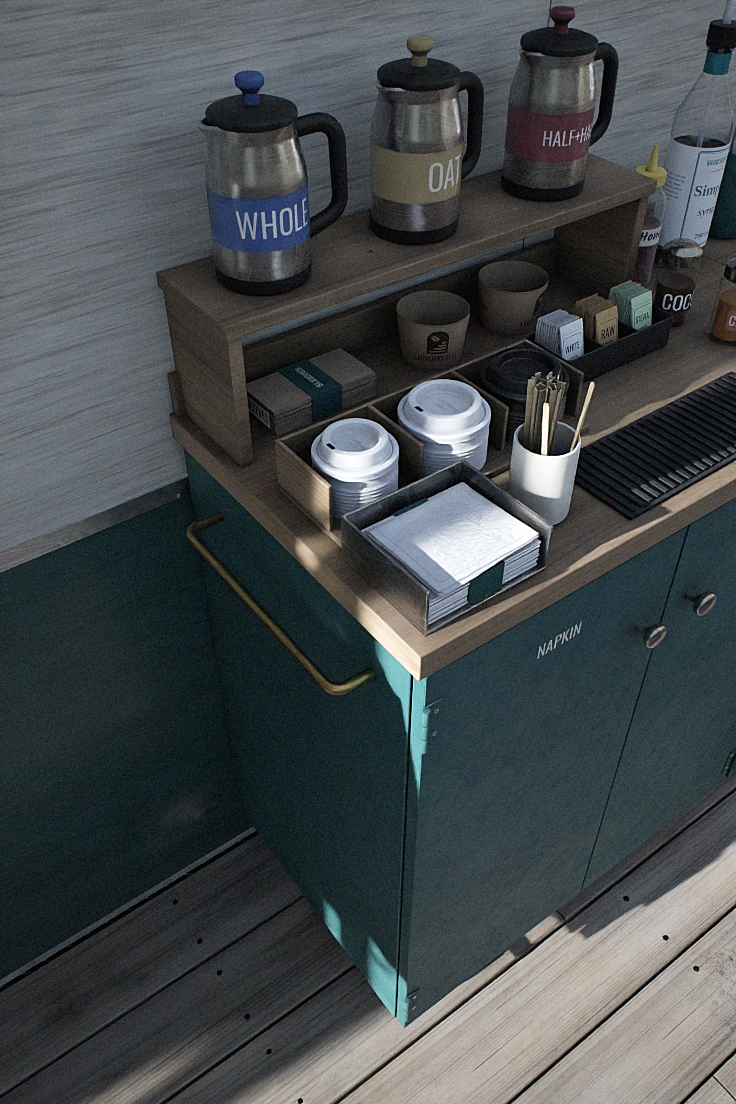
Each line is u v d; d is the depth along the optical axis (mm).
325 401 1059
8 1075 1410
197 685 1386
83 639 1202
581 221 1241
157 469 1125
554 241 1289
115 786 1401
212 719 1451
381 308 1164
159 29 853
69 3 798
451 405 967
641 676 1151
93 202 903
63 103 839
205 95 911
